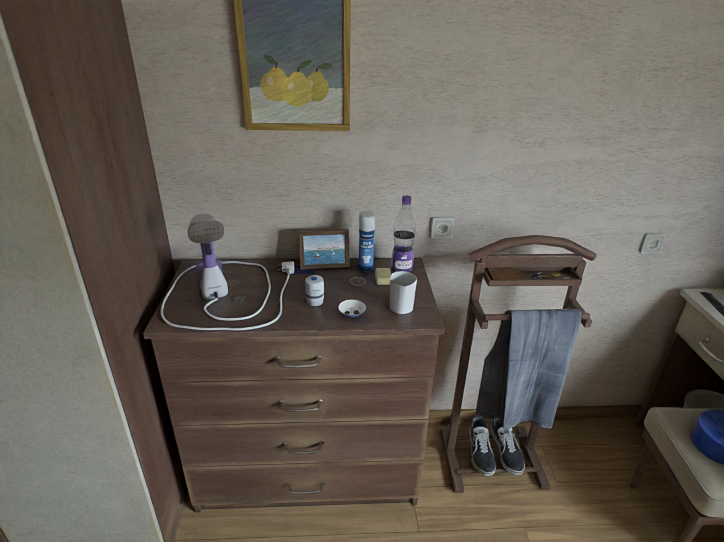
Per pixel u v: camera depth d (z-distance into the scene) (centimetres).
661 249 194.8
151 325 149.5
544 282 169.2
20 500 156.7
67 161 113.0
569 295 180.0
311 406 166.1
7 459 147.1
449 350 217.1
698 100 167.5
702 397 224.4
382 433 174.5
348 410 168.0
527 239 167.2
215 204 177.3
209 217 152.6
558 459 220.1
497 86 161.7
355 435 174.3
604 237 192.4
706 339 188.9
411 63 156.8
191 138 165.1
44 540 167.6
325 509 196.8
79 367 131.1
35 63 101.2
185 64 153.6
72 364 130.5
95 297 125.7
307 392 162.9
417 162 173.3
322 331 149.1
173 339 149.2
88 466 150.4
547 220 187.4
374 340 153.4
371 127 166.3
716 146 176.0
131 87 149.1
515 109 165.8
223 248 186.3
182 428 168.2
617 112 168.1
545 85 162.4
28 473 150.6
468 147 171.5
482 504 200.2
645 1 151.4
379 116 164.6
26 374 131.4
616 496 204.6
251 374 157.7
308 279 158.0
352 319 154.3
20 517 160.9
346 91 157.7
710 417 174.1
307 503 197.1
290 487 183.9
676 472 172.4
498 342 176.2
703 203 187.2
